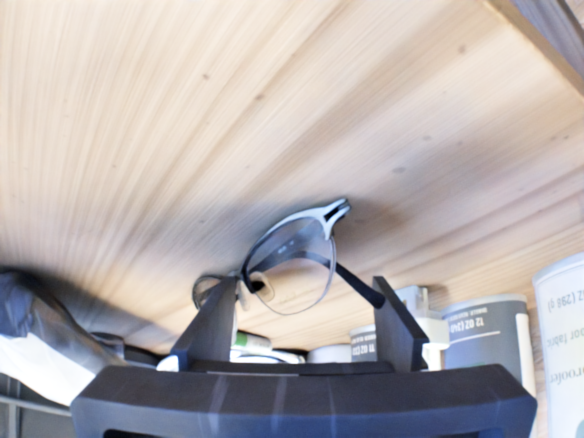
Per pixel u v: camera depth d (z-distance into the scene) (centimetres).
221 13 7.5
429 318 21.5
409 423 7.7
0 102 9.1
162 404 7.8
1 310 18.4
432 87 9.5
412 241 17.7
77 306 28.7
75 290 24.7
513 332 25.3
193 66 8.8
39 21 7.1
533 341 39.2
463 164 12.4
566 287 20.1
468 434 9.1
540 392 36.5
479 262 20.4
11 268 21.3
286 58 8.7
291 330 33.9
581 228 17.0
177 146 11.5
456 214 15.5
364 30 8.0
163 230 16.4
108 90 9.2
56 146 11.1
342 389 8.7
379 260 19.6
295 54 8.6
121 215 15.2
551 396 19.5
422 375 9.2
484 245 18.3
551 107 9.8
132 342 42.2
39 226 16.0
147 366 45.6
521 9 30.7
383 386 8.8
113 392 8.1
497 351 24.8
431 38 8.1
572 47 26.0
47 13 6.9
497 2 7.8
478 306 26.5
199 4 7.3
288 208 14.9
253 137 11.2
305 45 8.4
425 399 8.1
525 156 11.9
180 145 11.4
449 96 9.7
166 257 19.0
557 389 19.0
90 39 7.8
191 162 12.2
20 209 14.6
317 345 40.9
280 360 44.0
